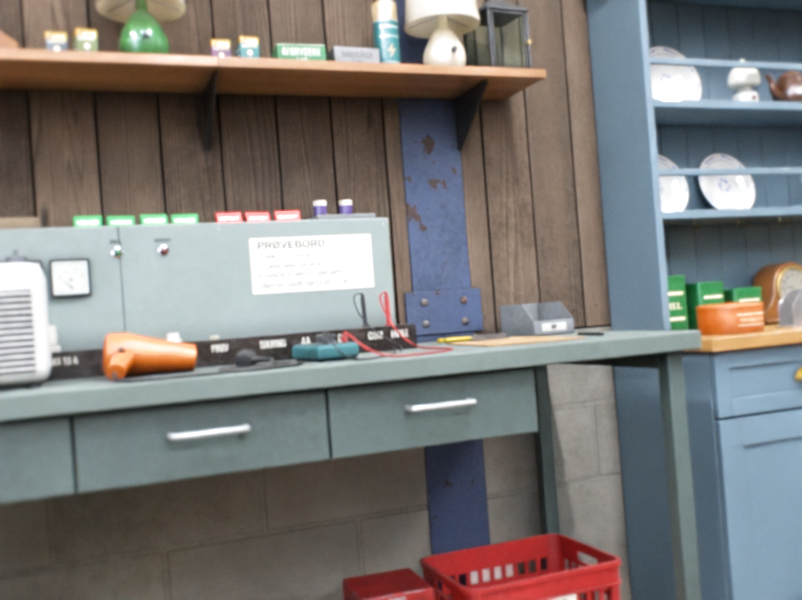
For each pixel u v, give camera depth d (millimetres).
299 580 2225
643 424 2469
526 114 2526
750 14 2816
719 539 2203
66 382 1640
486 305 2452
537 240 2521
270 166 2241
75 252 1874
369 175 2340
